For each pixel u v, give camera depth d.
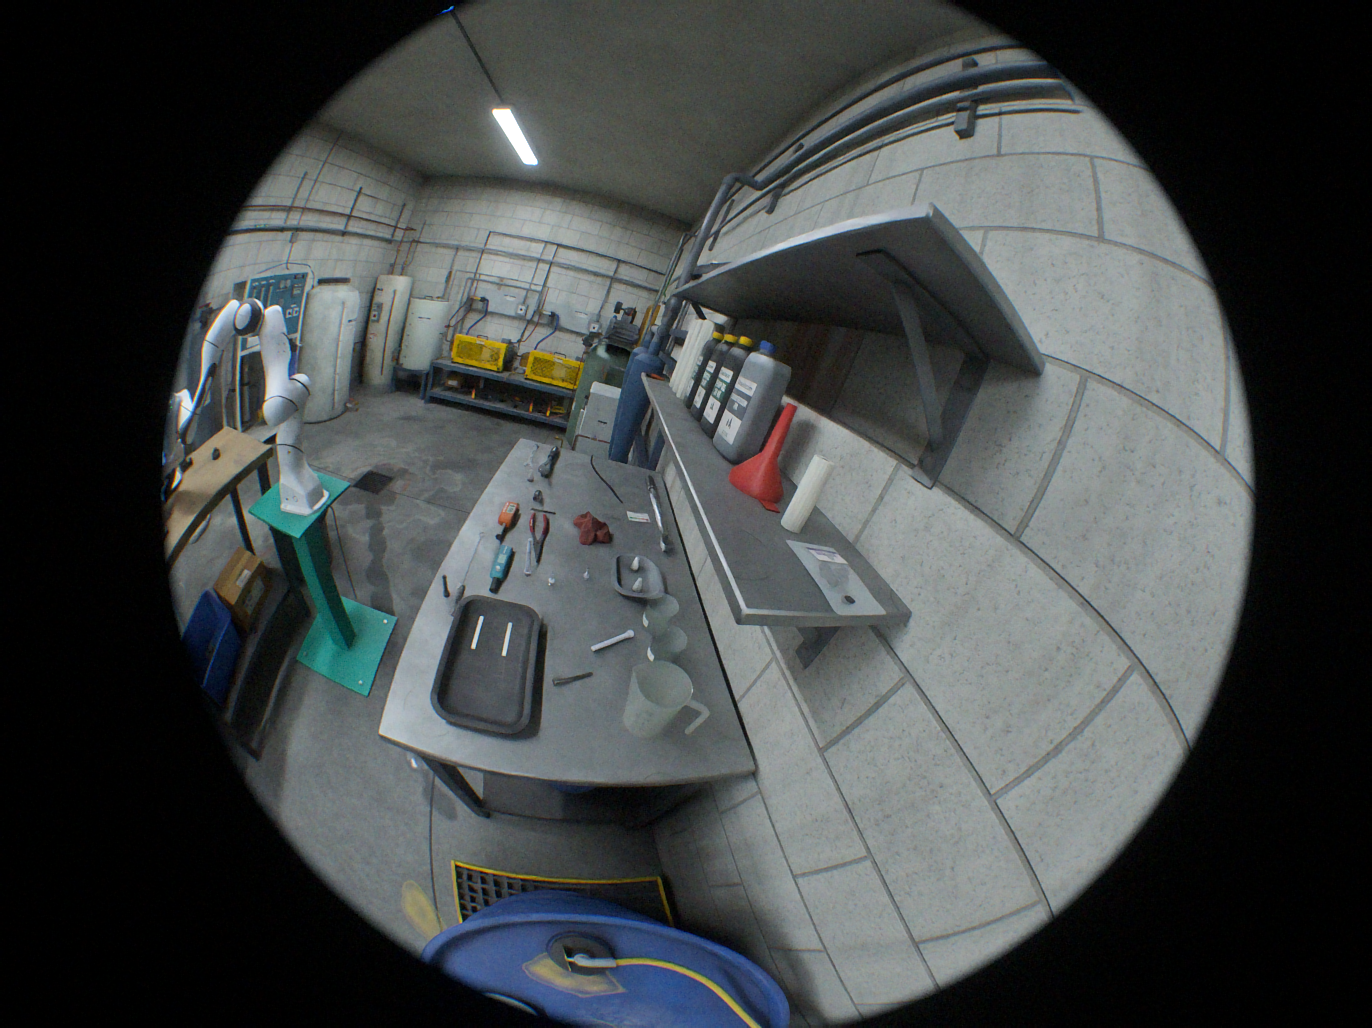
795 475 0.662
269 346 0.261
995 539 0.280
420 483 1.960
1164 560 0.084
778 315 0.780
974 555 0.301
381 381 2.878
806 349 0.710
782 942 0.211
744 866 0.416
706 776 0.443
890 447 0.454
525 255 3.144
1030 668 0.199
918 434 0.409
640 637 0.682
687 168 2.046
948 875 0.131
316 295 1.150
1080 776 0.083
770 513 0.467
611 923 0.156
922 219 0.149
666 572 0.919
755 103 0.998
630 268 3.653
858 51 0.369
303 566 0.574
